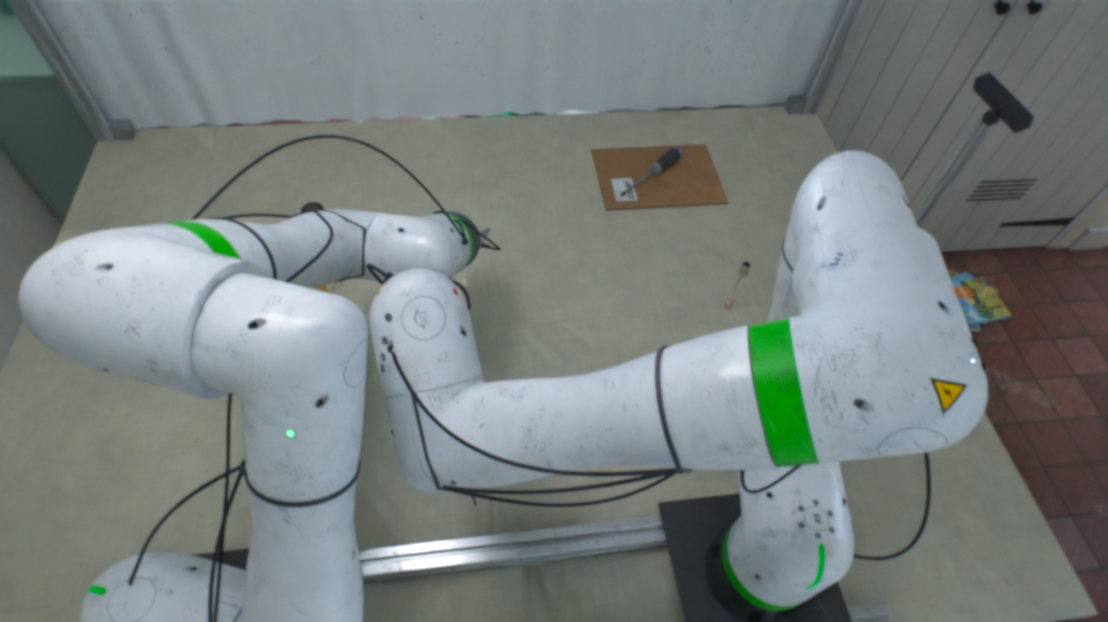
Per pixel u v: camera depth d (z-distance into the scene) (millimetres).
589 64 1610
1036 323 2460
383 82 1575
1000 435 2171
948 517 1128
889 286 512
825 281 549
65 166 1994
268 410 535
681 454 554
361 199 1490
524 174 1569
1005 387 2284
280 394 527
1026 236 2614
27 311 532
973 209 2437
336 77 1553
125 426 1139
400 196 1503
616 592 1025
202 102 1557
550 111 1704
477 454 619
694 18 1547
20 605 967
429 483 654
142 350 522
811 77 1709
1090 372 2342
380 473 1116
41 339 542
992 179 2313
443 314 650
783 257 693
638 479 569
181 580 731
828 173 614
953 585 1061
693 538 1035
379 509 1080
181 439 1131
